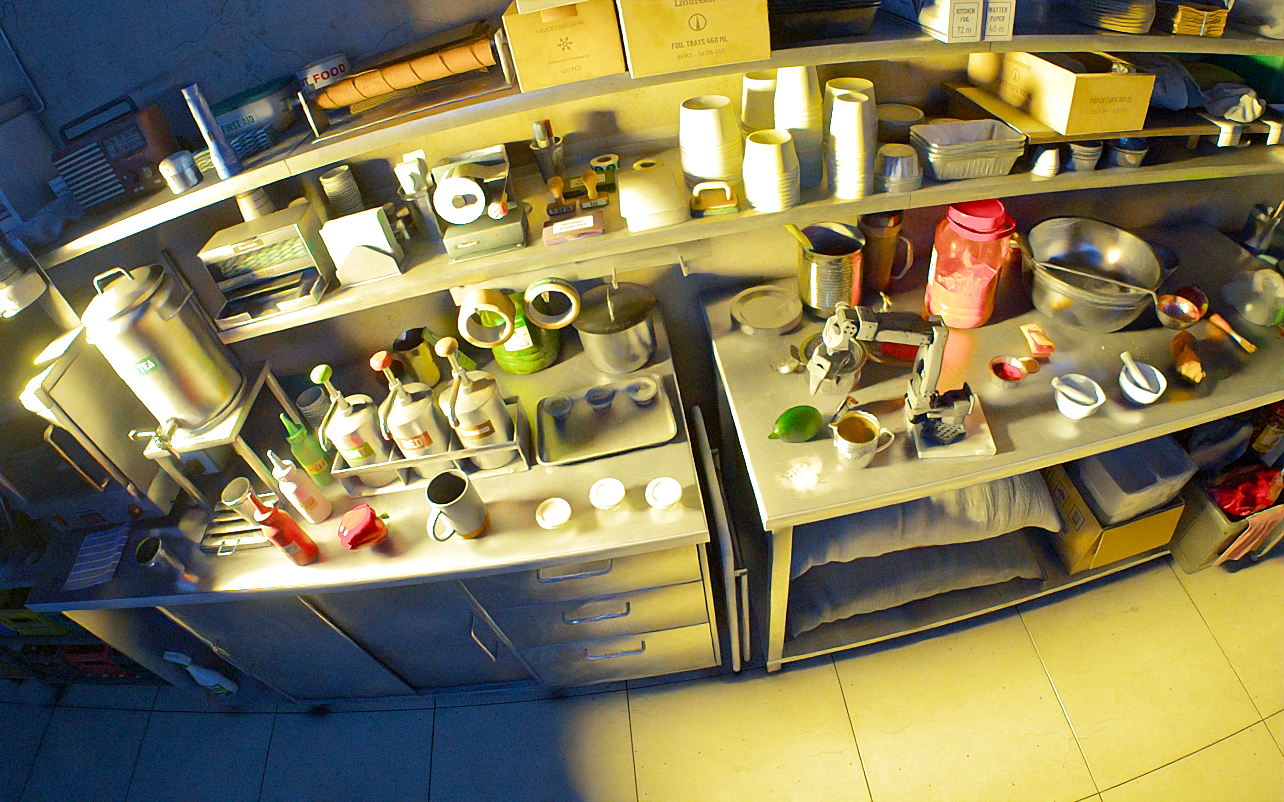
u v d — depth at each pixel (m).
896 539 1.385
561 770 1.510
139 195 0.945
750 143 0.960
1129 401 1.068
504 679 1.595
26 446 1.119
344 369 1.563
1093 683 1.394
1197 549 1.372
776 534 1.094
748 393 1.265
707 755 1.489
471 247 1.058
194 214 1.230
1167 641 1.411
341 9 0.994
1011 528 1.376
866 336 0.941
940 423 1.081
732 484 1.993
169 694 1.771
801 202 1.026
